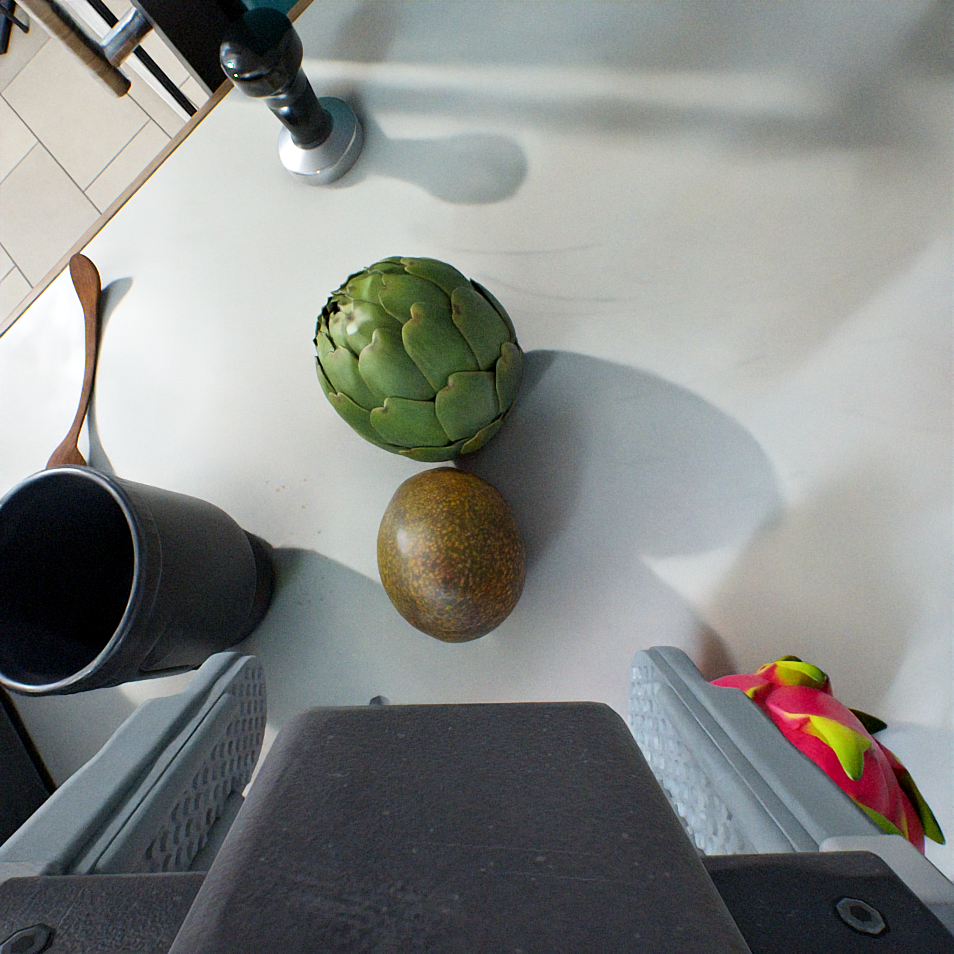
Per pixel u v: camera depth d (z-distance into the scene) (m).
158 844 0.093
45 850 0.078
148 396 0.409
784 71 0.335
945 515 0.277
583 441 0.326
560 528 0.321
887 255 0.304
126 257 0.437
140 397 0.410
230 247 0.414
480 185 0.372
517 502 0.330
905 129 0.313
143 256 0.433
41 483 0.272
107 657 0.243
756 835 0.085
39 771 0.377
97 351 0.428
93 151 1.806
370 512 0.351
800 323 0.309
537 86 0.374
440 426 0.275
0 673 0.255
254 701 0.141
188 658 0.294
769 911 0.058
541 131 0.368
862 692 0.273
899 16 0.324
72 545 0.314
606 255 0.342
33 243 1.800
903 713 0.267
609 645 0.304
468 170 0.376
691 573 0.300
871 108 0.319
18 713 0.389
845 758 0.172
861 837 0.080
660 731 0.130
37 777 0.354
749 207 0.326
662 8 0.362
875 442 0.290
